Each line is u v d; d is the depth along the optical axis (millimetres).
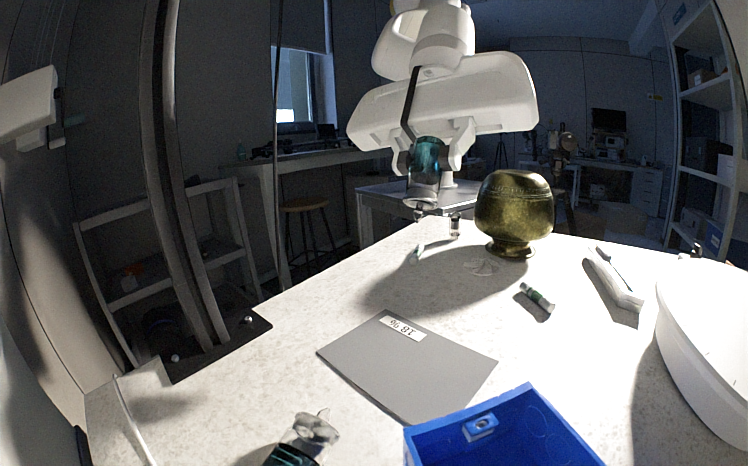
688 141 875
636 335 179
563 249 388
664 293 152
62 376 234
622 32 2230
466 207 655
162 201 164
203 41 1155
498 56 203
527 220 327
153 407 140
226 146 1485
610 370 155
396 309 283
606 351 175
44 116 185
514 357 197
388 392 178
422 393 174
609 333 195
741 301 90
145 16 107
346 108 2260
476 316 258
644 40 1867
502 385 172
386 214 2124
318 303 301
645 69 2423
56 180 528
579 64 3166
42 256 325
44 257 337
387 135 280
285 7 1582
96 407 114
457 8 268
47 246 373
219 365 201
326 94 2191
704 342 86
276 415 158
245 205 1675
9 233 163
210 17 1124
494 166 4754
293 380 192
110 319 644
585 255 358
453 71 233
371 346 227
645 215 2128
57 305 350
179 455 108
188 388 169
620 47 2564
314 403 170
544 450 100
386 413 162
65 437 95
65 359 283
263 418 154
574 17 2374
